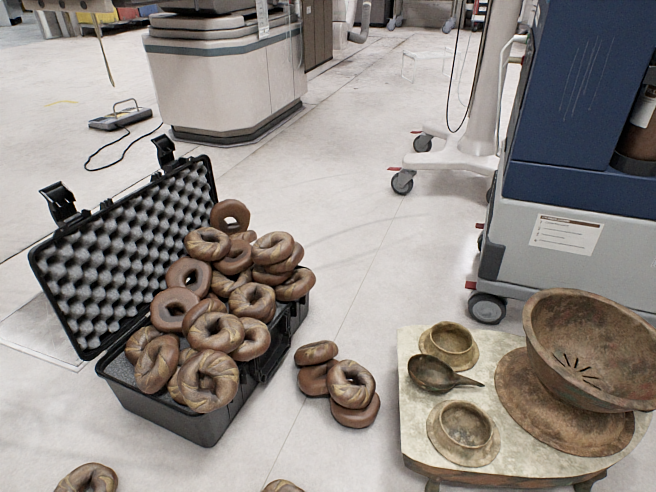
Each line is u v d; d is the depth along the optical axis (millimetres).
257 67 2178
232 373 791
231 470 850
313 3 2533
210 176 1124
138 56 4446
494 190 1193
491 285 1067
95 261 855
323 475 840
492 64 1585
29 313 1229
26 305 1258
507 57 1574
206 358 781
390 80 3501
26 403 982
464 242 1518
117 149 2284
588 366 814
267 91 2323
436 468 727
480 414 777
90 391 1008
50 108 2922
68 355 1098
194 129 2320
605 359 813
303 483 828
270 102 2379
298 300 1107
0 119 2729
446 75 3627
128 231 907
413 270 1385
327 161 2127
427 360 868
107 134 2480
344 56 4356
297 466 855
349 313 1221
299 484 826
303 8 2416
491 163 1673
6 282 1352
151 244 1003
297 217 1673
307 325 1182
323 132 2479
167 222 1019
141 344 917
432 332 950
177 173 1029
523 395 799
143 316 1002
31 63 4191
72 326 838
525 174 893
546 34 748
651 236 868
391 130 2498
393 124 2586
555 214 914
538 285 1022
